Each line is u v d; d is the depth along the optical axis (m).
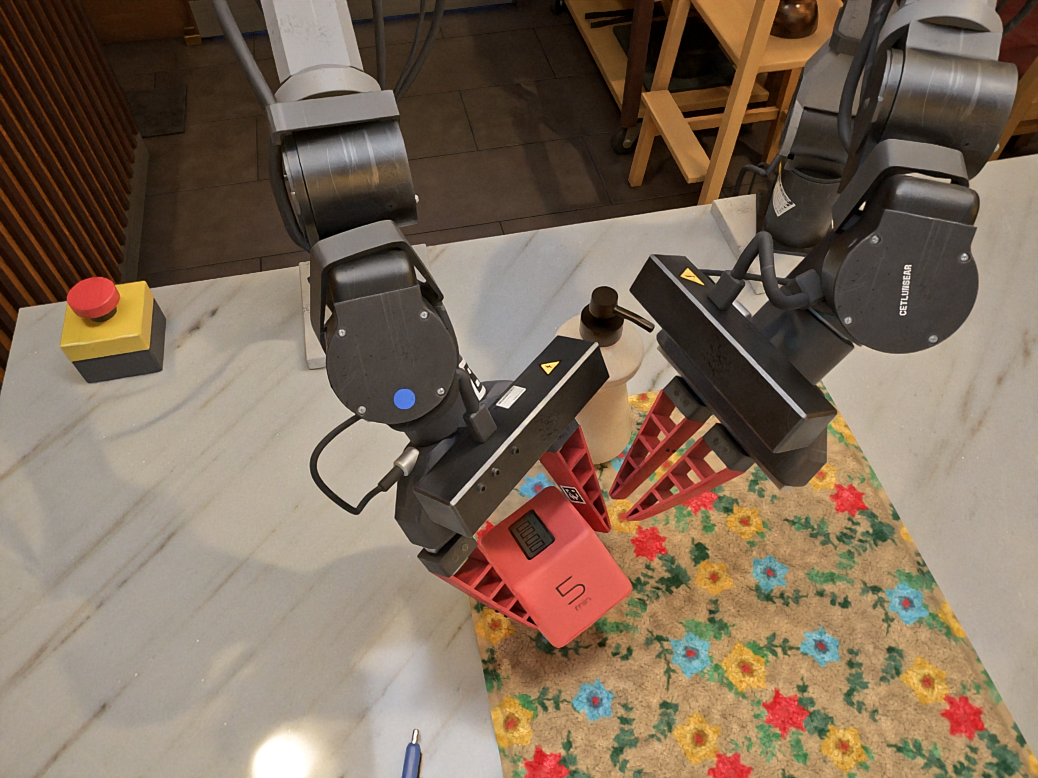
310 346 0.704
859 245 0.331
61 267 1.405
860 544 0.601
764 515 0.616
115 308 0.678
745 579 0.584
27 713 0.531
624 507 0.621
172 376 0.705
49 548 0.604
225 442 0.663
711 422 0.670
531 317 0.748
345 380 0.337
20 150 1.338
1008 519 0.618
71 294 0.658
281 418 0.677
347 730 0.524
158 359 0.701
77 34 1.723
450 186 2.021
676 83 2.000
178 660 0.552
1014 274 0.782
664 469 0.642
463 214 1.955
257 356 0.719
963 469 0.646
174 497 0.631
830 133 0.674
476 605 0.572
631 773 0.505
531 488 0.631
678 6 1.614
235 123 2.187
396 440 0.664
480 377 0.704
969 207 0.318
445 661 0.552
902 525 0.611
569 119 2.196
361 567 0.594
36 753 0.516
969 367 0.711
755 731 0.520
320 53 0.379
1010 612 0.573
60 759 0.513
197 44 2.433
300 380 0.702
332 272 0.328
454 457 0.375
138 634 0.563
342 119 0.360
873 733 0.519
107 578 0.589
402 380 0.343
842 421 0.670
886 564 0.591
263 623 0.568
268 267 1.843
